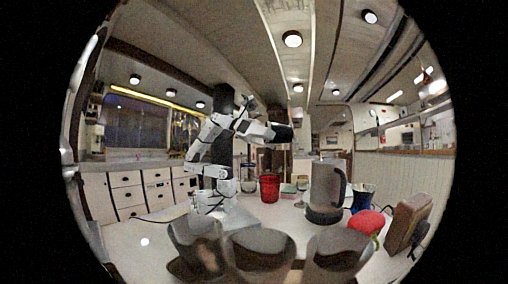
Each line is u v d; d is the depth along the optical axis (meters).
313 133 7.713
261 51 0.824
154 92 1.257
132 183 0.670
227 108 1.541
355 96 2.007
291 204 0.403
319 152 7.121
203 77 1.324
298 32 0.647
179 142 1.951
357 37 0.655
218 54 0.878
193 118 3.843
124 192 0.564
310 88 1.448
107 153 0.695
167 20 0.336
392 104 1.859
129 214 0.544
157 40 0.536
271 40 0.699
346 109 2.834
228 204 0.277
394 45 0.413
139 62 0.578
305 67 1.131
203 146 0.339
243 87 1.471
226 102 1.533
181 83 1.224
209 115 2.772
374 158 1.441
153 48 0.601
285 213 0.340
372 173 1.467
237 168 2.712
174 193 1.150
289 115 1.840
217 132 0.324
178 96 1.561
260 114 3.093
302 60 1.017
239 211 0.331
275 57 0.899
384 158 1.148
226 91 1.535
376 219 0.118
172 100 1.659
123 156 0.949
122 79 0.679
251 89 1.641
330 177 0.250
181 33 0.499
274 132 0.229
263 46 0.764
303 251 0.167
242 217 0.296
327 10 0.336
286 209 0.367
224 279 0.101
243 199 0.466
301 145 2.745
